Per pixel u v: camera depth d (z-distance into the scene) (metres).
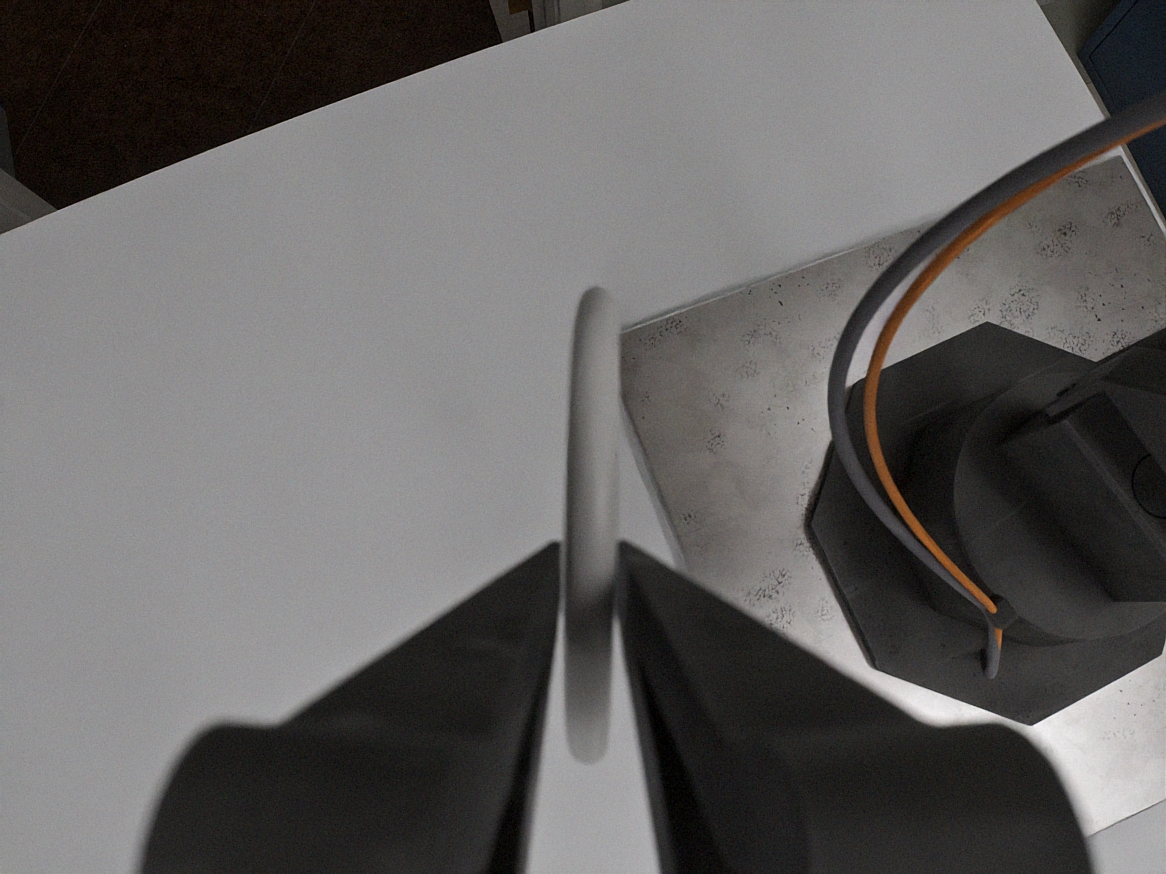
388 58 1.495
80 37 1.539
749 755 0.062
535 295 0.501
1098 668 0.427
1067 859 0.051
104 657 0.470
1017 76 0.517
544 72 0.530
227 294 0.510
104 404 0.500
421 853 0.051
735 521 0.460
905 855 0.051
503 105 0.526
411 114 0.528
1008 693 0.427
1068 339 0.472
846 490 0.452
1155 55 1.268
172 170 0.528
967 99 0.515
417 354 0.497
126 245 0.519
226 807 0.053
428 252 0.509
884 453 0.455
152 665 0.468
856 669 0.442
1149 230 0.482
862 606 0.440
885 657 0.434
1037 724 0.432
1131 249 0.480
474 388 0.491
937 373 0.462
